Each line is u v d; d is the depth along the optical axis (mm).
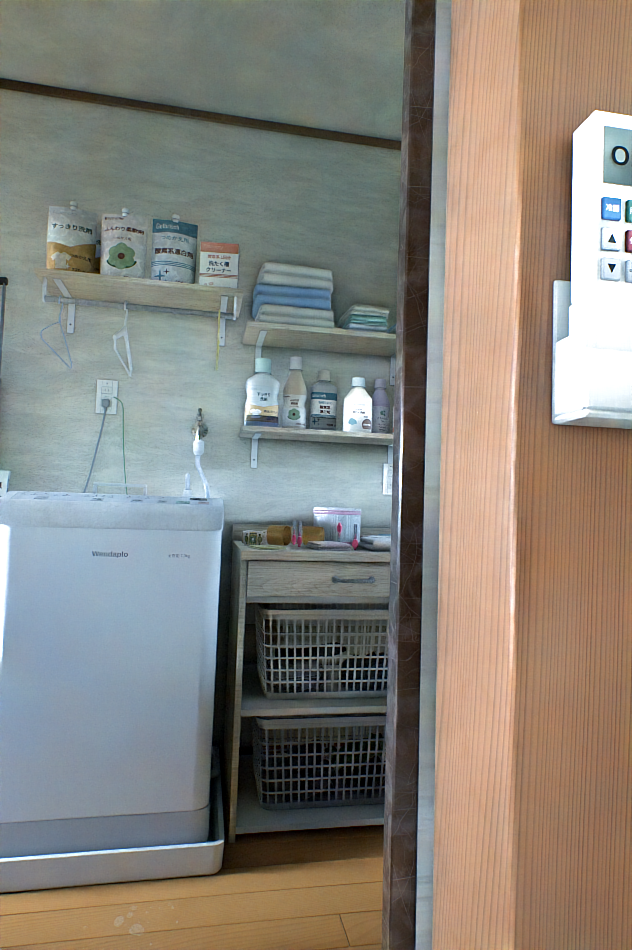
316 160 2374
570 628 327
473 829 354
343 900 1452
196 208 2275
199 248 2269
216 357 2128
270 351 2296
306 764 1804
